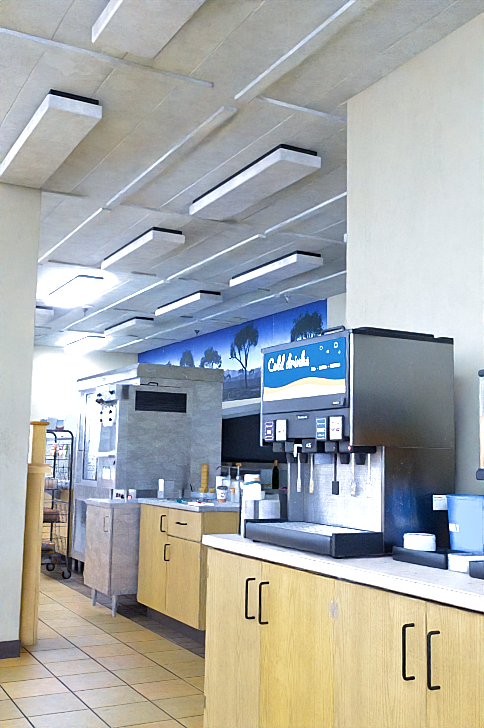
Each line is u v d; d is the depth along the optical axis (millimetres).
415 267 3418
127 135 4464
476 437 3032
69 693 4104
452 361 2882
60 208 5798
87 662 4726
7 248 5030
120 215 5936
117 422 6281
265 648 2864
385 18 3227
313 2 3123
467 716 1989
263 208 5714
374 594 2345
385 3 3121
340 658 2468
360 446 2710
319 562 2564
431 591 2101
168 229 6265
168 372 7133
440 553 2537
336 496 3037
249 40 3416
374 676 2318
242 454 8974
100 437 6645
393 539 2680
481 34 3169
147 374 7036
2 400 4925
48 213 5940
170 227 6222
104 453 6344
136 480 6306
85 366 13410
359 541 2614
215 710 3165
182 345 12201
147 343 12619
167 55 3557
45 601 6662
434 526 2769
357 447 2704
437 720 2080
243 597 3033
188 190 5350
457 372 3147
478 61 3172
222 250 6880
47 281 8250
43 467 5224
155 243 6318
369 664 2342
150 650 5051
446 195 3280
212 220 5965
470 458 3051
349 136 3931
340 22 3224
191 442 7185
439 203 3314
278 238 6471
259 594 2855
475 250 3110
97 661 4758
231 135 4426
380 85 3736
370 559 2603
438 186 3327
